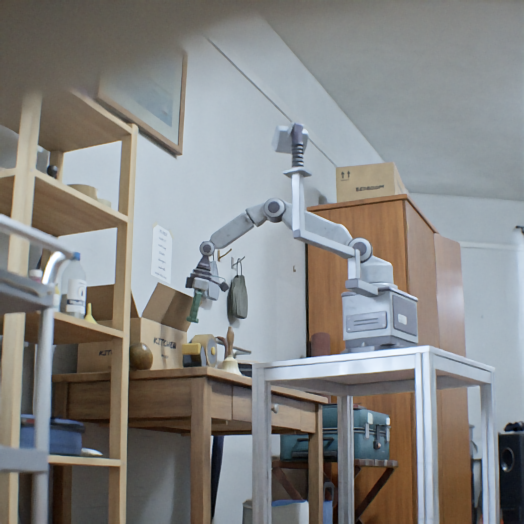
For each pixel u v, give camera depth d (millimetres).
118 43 151
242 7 141
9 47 164
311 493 3077
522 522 6095
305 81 5117
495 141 6247
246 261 4046
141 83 149
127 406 2357
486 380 2497
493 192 7370
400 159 6640
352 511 2731
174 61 146
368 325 2438
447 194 7438
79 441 2210
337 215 4725
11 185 2140
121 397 2337
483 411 2527
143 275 3170
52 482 2533
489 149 6404
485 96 5501
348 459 2753
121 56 150
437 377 2640
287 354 4403
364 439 3670
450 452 4917
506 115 5785
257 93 4386
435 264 5135
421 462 2079
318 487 3071
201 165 3707
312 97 5206
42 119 158
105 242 2955
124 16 152
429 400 2102
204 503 2259
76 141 2576
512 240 7462
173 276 3381
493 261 7376
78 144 2600
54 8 161
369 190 4770
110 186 3018
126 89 150
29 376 2495
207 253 2632
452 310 5186
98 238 2917
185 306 2719
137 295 3117
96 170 2944
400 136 6193
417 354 2147
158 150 3367
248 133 4223
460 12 4478
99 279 2898
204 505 2257
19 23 164
